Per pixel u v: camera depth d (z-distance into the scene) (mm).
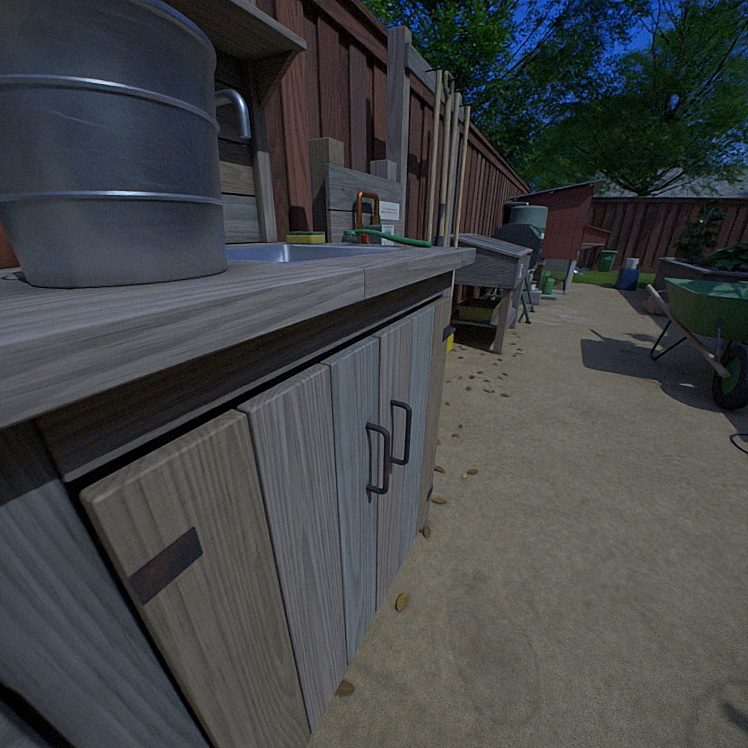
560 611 882
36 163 202
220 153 837
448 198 1973
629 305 4679
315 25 1210
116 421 210
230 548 294
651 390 2141
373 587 698
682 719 662
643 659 770
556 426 1739
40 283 244
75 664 213
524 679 742
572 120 8832
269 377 327
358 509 537
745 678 721
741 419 1803
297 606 424
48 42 178
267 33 707
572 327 3538
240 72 832
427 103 2118
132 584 215
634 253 8521
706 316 1965
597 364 2556
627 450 1546
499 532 1125
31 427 172
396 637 827
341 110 1446
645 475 1384
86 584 211
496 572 990
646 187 8911
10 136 194
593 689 720
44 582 189
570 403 1972
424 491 933
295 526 382
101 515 192
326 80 1305
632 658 773
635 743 632
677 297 2314
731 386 1880
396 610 889
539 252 3471
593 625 847
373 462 552
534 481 1356
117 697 245
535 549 1062
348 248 810
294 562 396
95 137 206
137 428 223
